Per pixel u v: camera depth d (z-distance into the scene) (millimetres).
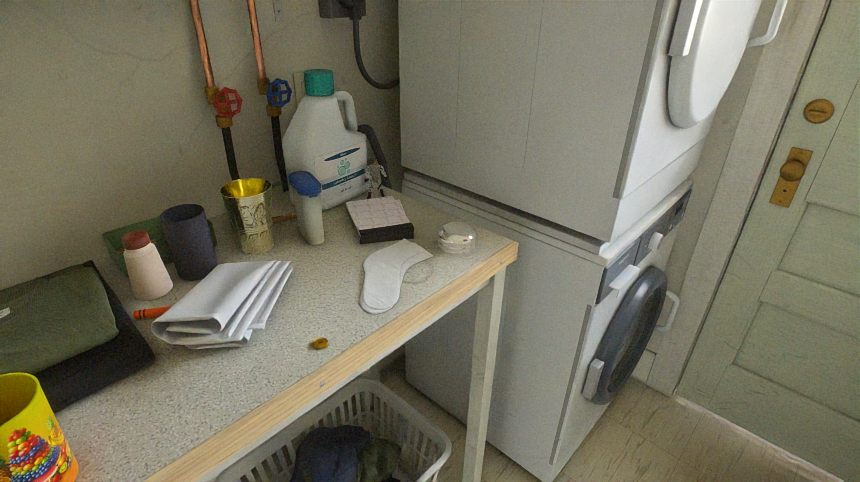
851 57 1071
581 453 1534
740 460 1510
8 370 574
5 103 760
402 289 805
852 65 1075
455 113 1122
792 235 1298
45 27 763
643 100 818
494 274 958
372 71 1306
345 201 1092
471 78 1053
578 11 837
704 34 801
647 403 1714
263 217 861
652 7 754
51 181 847
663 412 1679
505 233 1157
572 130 932
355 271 851
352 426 1362
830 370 1362
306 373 637
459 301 910
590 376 1212
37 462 447
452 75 1086
